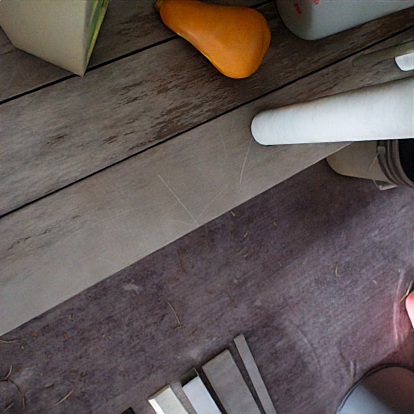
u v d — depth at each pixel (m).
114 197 0.370
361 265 1.583
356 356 1.660
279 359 1.493
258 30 0.331
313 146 0.451
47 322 1.123
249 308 1.398
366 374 1.697
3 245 0.338
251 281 1.381
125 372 1.247
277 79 0.419
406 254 1.678
